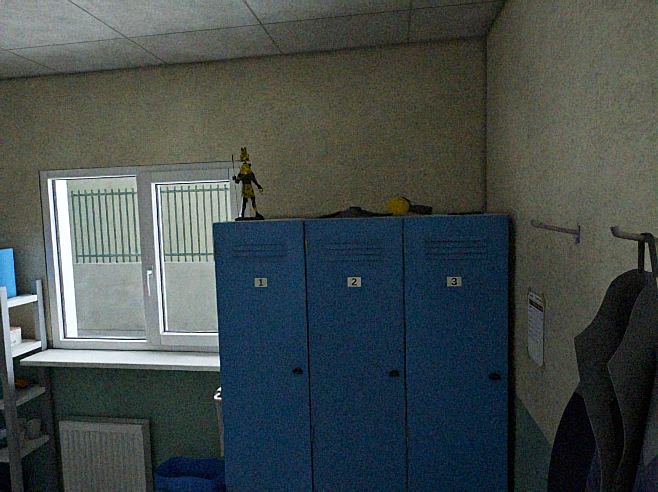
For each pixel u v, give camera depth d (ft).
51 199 7.859
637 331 2.027
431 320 5.252
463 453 5.323
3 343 7.134
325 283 5.416
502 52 5.519
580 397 2.444
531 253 4.488
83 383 7.983
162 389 7.745
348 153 6.905
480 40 6.471
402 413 5.399
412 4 5.370
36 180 7.795
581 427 2.482
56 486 8.157
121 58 6.899
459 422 5.300
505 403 5.197
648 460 1.920
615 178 2.762
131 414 7.882
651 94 2.363
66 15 5.391
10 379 7.226
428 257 5.188
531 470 4.616
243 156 5.940
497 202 5.925
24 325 8.076
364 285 5.343
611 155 2.808
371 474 5.525
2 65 7.053
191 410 7.691
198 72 7.175
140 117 7.394
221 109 7.165
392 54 6.680
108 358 7.388
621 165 2.687
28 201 7.854
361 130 6.845
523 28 4.626
